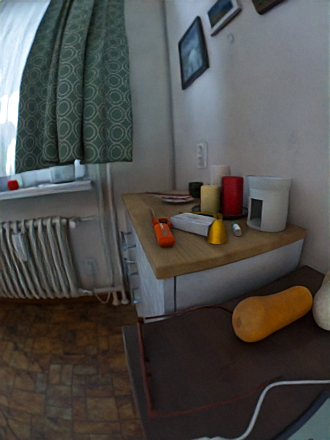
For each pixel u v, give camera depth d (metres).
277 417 0.062
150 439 0.066
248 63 0.406
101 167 1.077
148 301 0.433
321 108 0.242
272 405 0.079
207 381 0.131
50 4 0.433
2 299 1.017
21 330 0.808
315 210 0.311
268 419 0.064
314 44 0.178
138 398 0.114
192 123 0.859
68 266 1.006
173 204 0.637
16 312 0.959
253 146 0.489
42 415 0.304
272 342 0.162
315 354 0.116
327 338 0.129
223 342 0.182
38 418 0.277
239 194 0.435
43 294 0.999
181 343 0.190
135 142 1.099
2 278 0.890
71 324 0.969
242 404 0.093
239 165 0.569
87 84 0.622
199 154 0.804
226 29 0.427
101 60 0.598
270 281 0.321
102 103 0.655
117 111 0.738
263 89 0.390
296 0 0.128
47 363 0.628
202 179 0.840
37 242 0.996
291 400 0.074
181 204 0.631
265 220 0.325
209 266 0.258
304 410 0.053
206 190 0.457
